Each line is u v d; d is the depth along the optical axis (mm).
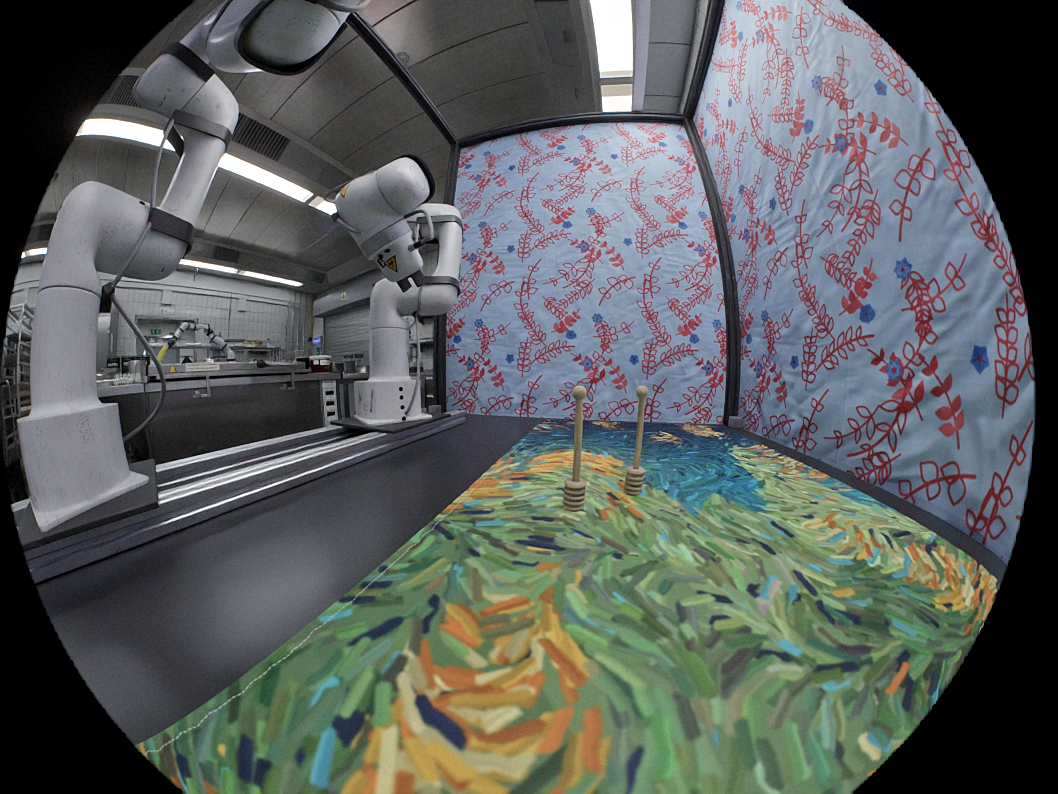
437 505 219
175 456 451
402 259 298
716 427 522
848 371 186
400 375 443
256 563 97
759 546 120
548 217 632
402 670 64
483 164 661
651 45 506
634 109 461
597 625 92
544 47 725
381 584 113
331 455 265
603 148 548
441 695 56
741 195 361
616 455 363
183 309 2075
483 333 725
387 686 55
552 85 1070
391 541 157
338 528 160
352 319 4418
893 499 88
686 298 557
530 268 666
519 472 306
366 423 390
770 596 78
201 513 109
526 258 665
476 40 671
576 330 652
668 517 184
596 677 64
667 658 66
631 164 535
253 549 108
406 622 91
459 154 673
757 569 101
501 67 919
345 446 288
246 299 3259
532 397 704
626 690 56
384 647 74
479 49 749
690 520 174
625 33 468
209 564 77
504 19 515
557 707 53
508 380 718
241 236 2162
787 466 242
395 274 314
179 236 92
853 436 174
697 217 510
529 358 695
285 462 206
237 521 129
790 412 322
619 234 584
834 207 140
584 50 654
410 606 101
